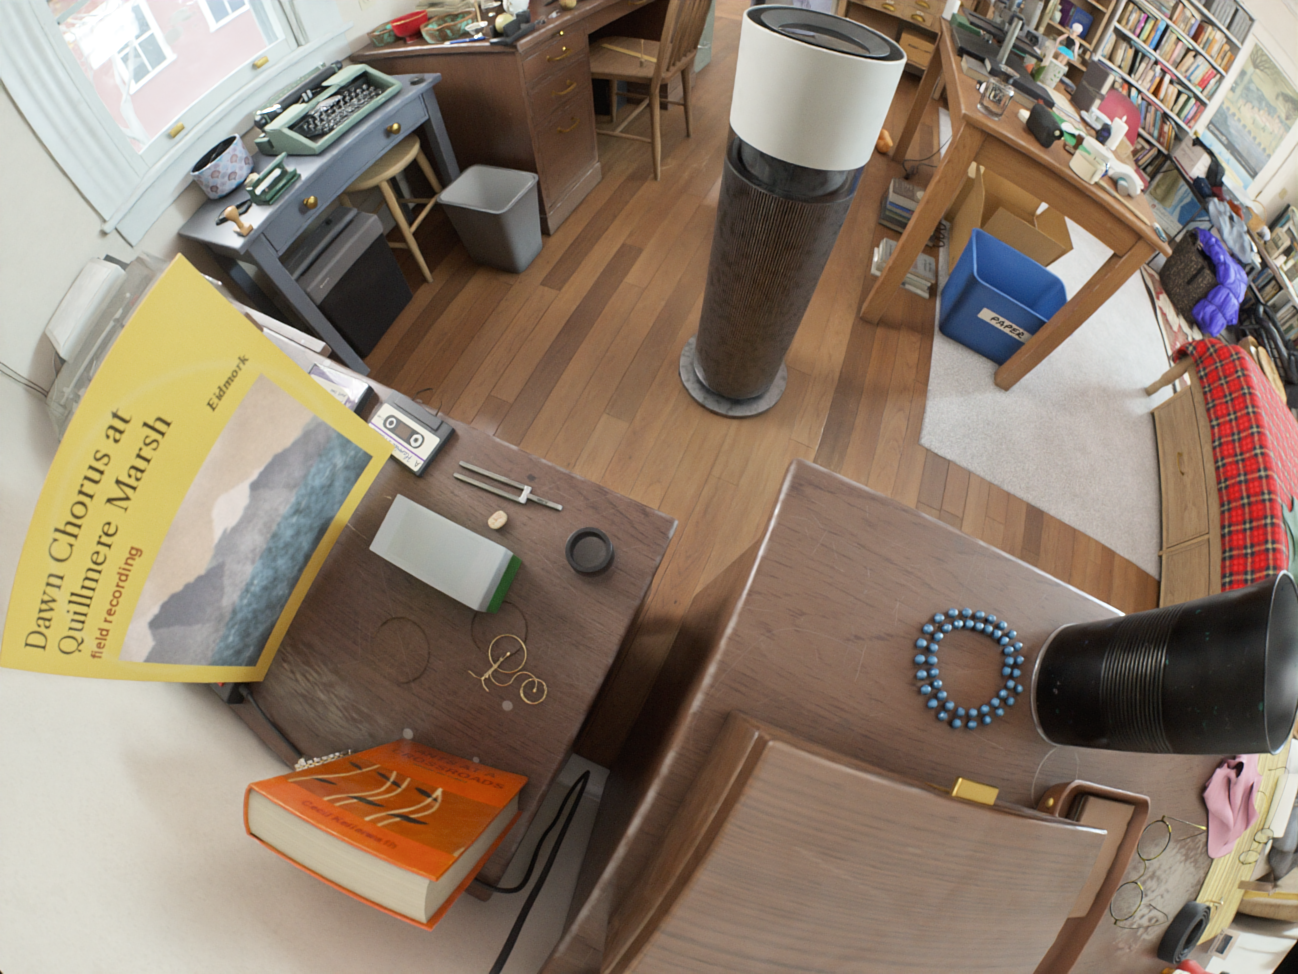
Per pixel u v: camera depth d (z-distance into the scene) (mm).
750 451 1252
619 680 1045
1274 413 661
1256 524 606
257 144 843
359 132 873
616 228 1573
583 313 1428
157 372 193
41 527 129
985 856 139
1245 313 1521
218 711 371
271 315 1223
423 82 957
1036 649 262
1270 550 524
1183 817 165
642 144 1790
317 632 407
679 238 1550
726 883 148
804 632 278
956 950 117
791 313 928
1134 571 1066
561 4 953
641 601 426
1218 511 799
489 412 1306
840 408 1298
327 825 172
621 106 1911
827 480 315
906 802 157
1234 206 951
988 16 1356
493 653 405
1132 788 199
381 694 387
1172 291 1548
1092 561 1096
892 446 1253
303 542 390
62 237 472
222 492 279
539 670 399
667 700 558
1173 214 1765
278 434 315
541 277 1490
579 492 461
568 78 1166
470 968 228
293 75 870
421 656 402
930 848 146
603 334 1397
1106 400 1313
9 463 302
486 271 1510
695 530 1177
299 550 388
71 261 528
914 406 1301
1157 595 1023
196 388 227
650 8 1430
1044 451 1235
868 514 305
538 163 1284
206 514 269
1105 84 674
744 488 1215
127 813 145
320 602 418
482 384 1340
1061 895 118
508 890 318
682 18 1066
